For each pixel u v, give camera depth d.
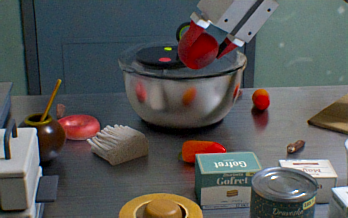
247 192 0.967
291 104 1.391
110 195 1.011
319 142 1.203
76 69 2.535
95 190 1.026
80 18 2.457
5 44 2.474
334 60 2.652
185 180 1.059
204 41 1.022
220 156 1.001
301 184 0.811
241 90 1.432
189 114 1.196
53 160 1.127
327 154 1.154
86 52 2.512
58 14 2.442
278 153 1.158
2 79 2.527
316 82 2.682
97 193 1.017
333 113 1.320
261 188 0.800
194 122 1.213
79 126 1.207
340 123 1.270
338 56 2.647
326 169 0.992
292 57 2.626
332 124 1.265
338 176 1.073
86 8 2.445
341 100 1.392
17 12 2.431
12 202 0.811
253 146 1.186
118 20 2.477
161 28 2.508
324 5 2.555
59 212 0.961
